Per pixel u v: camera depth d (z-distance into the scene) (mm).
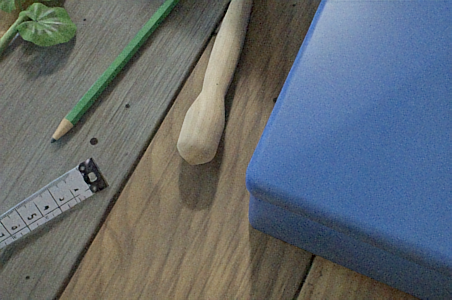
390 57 292
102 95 376
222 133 365
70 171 342
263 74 380
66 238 342
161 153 361
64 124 362
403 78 288
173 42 390
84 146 364
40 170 358
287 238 328
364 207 264
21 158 361
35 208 339
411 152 273
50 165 359
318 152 274
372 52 293
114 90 378
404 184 268
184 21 396
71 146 364
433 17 301
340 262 326
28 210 337
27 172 358
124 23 396
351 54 293
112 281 333
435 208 263
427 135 276
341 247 302
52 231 344
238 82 378
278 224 312
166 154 361
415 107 282
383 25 299
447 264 256
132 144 364
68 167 359
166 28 394
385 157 273
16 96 377
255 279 332
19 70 384
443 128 278
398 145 275
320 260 335
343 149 274
